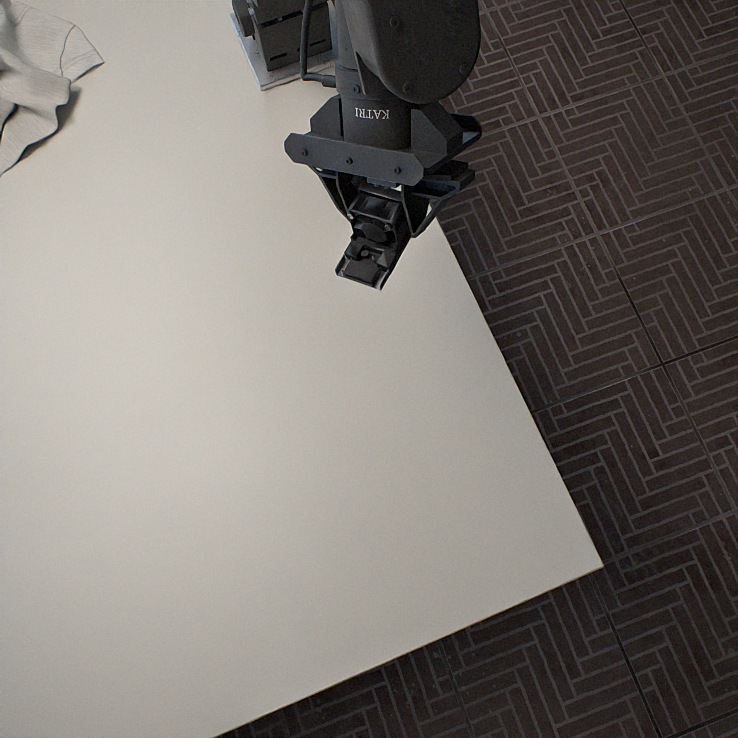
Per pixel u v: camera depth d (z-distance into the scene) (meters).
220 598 0.634
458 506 0.653
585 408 1.443
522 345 1.483
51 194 0.751
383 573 0.638
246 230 0.735
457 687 1.302
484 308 1.507
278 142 0.764
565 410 1.443
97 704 0.612
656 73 1.662
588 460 1.413
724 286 1.511
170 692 0.613
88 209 0.745
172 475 0.666
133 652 0.623
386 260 0.500
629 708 1.287
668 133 1.617
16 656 0.624
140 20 0.812
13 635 0.629
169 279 0.721
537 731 1.279
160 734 0.604
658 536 1.370
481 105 1.647
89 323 0.710
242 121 0.772
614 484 1.399
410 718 1.289
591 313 1.500
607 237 1.548
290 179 0.751
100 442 0.676
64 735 0.606
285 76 0.776
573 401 1.447
